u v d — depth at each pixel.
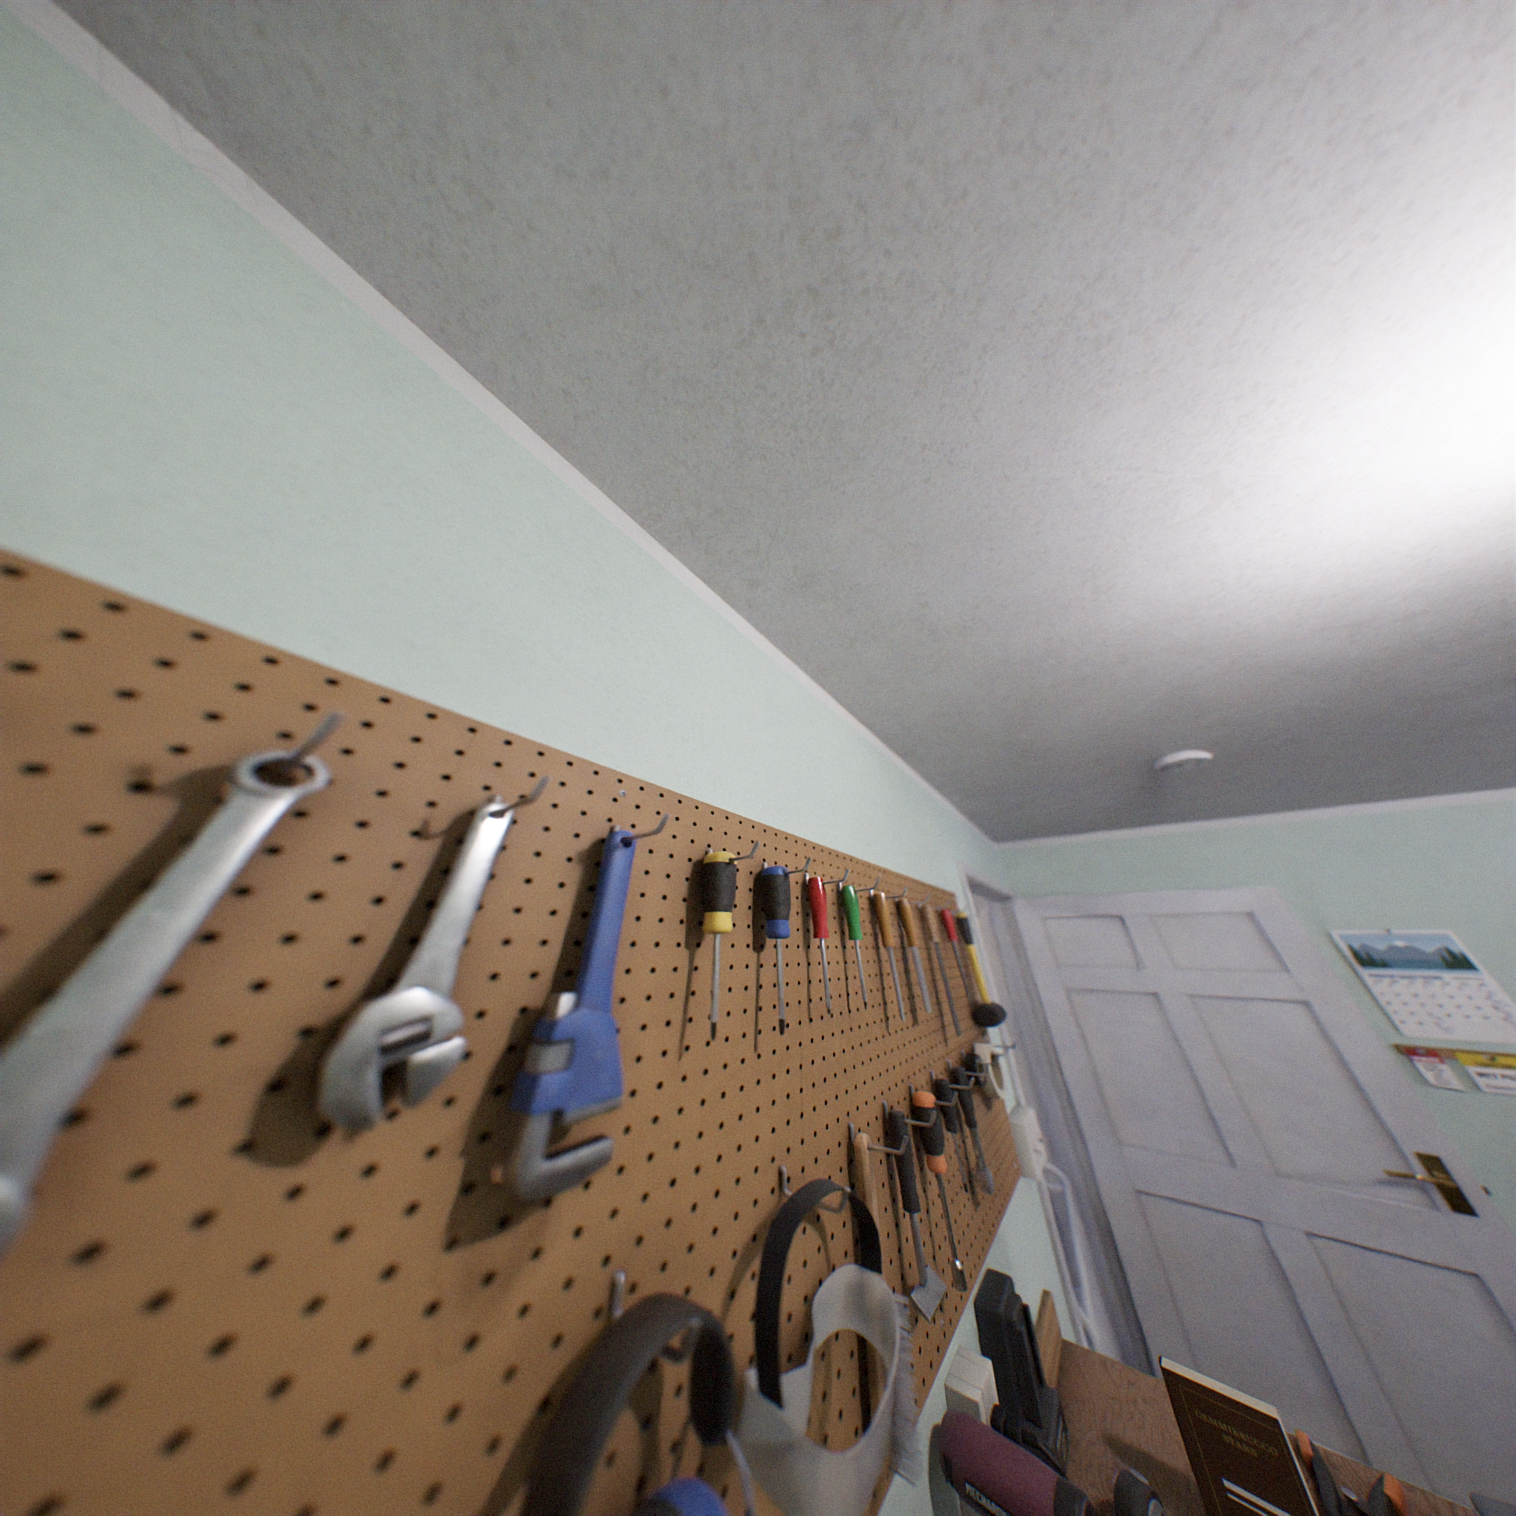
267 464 0.279
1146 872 1.951
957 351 0.425
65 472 0.211
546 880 0.310
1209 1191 1.377
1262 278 0.376
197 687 0.208
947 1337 0.503
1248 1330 1.235
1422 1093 1.320
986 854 2.035
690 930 0.402
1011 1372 0.563
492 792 0.301
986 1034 1.017
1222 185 0.331
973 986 1.065
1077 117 0.305
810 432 0.493
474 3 0.270
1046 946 1.929
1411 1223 1.170
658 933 0.372
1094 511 0.577
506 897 0.285
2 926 0.152
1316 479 0.535
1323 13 0.270
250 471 0.270
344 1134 0.197
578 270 0.377
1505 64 0.284
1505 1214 1.168
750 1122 0.382
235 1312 0.162
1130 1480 0.529
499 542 0.404
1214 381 0.444
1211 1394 0.547
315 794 0.228
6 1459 0.126
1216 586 0.693
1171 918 1.748
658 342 0.421
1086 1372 0.721
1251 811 1.789
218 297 0.289
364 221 0.353
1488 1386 1.031
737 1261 0.328
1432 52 0.281
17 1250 0.136
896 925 0.804
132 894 0.174
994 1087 0.829
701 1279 0.302
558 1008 0.262
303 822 0.221
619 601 0.515
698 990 0.385
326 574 0.284
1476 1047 1.308
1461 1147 1.246
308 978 0.204
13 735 0.166
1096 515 0.583
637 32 0.278
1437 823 1.558
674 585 0.626
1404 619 0.755
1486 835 1.486
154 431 0.242
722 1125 0.358
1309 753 1.265
